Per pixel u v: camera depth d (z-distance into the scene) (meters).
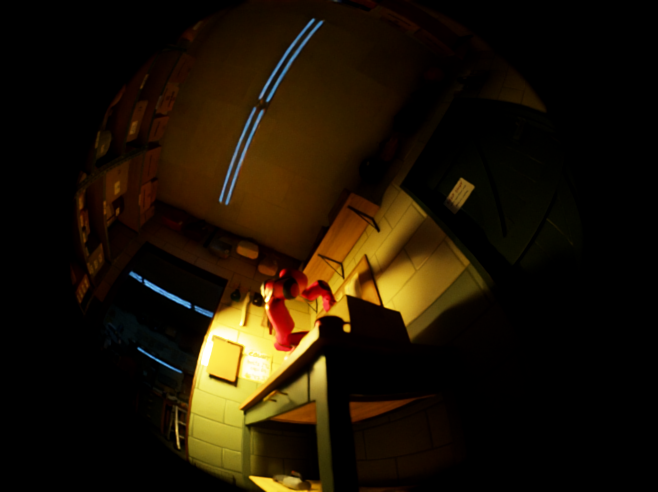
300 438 1.071
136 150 1.037
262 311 1.952
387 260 1.354
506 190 0.719
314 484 0.535
